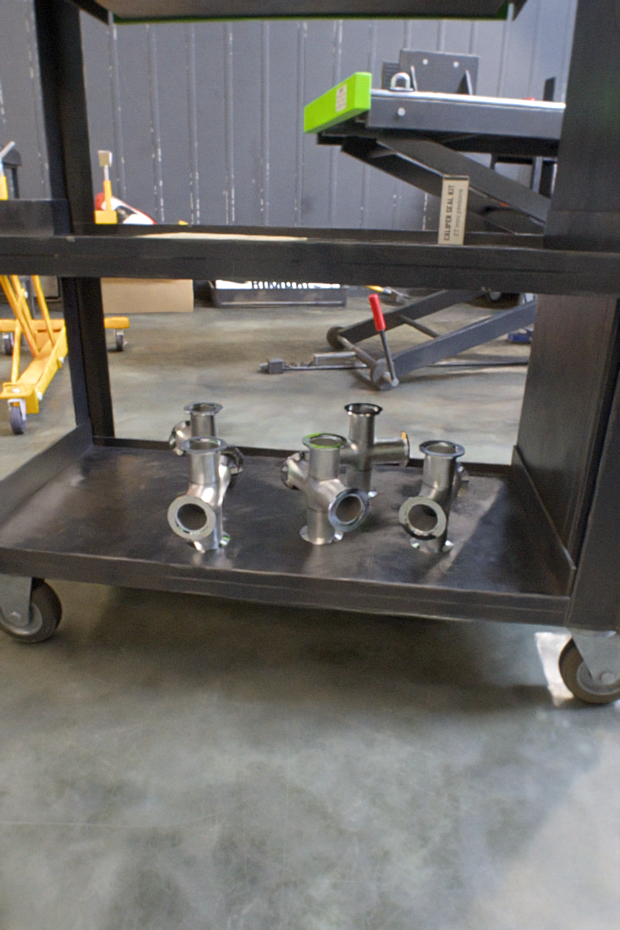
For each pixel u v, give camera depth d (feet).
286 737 2.306
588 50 2.372
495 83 12.130
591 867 1.840
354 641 2.829
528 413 3.079
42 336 7.641
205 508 2.340
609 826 1.970
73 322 3.322
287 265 1.906
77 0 2.506
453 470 2.483
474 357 8.183
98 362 3.456
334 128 6.945
